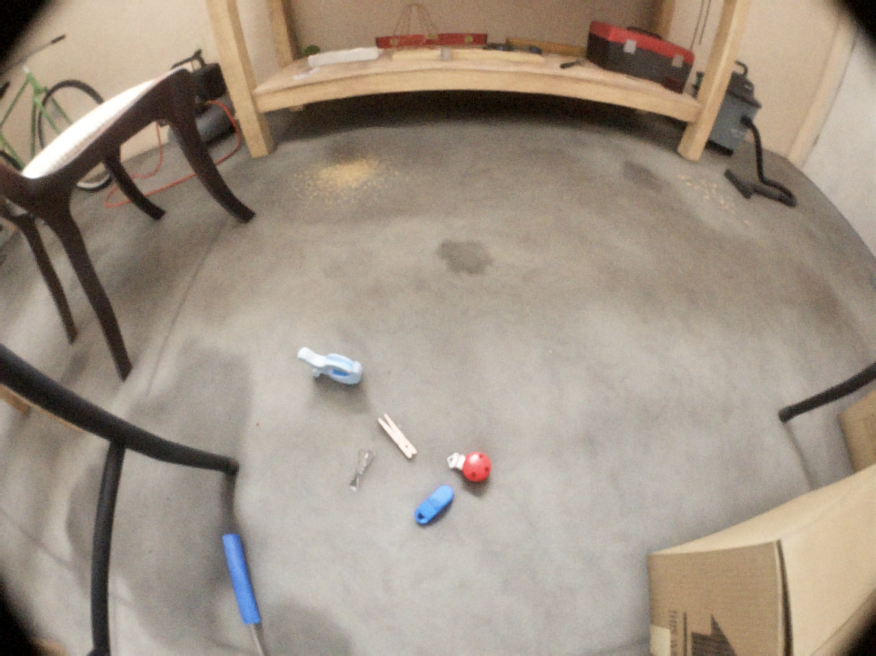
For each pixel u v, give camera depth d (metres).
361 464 0.440
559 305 0.614
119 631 0.240
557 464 0.452
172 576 0.329
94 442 0.435
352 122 1.132
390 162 0.921
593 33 0.905
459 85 0.897
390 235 0.727
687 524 0.381
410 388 0.524
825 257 0.767
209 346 0.568
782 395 0.484
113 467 0.187
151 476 0.417
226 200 0.686
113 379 0.519
